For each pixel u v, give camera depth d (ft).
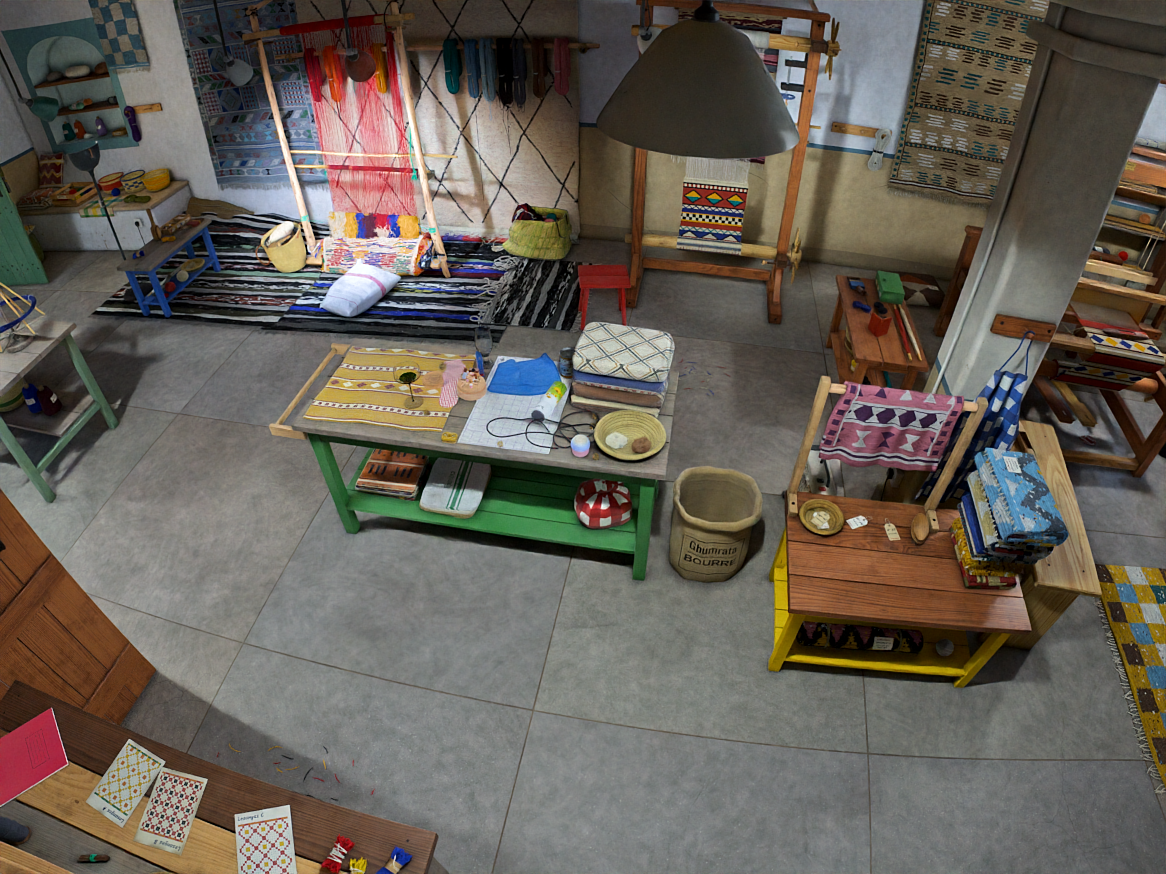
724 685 8.122
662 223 16.648
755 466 11.036
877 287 12.260
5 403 10.726
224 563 9.439
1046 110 5.309
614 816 6.901
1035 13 11.173
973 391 7.395
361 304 14.253
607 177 16.058
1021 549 6.451
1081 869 5.926
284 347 13.678
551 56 14.076
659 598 9.125
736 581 9.322
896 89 13.181
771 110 2.670
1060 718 7.398
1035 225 5.883
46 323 10.301
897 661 7.885
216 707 7.693
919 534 7.558
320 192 17.650
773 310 14.241
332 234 16.046
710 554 8.802
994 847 6.277
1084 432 11.667
